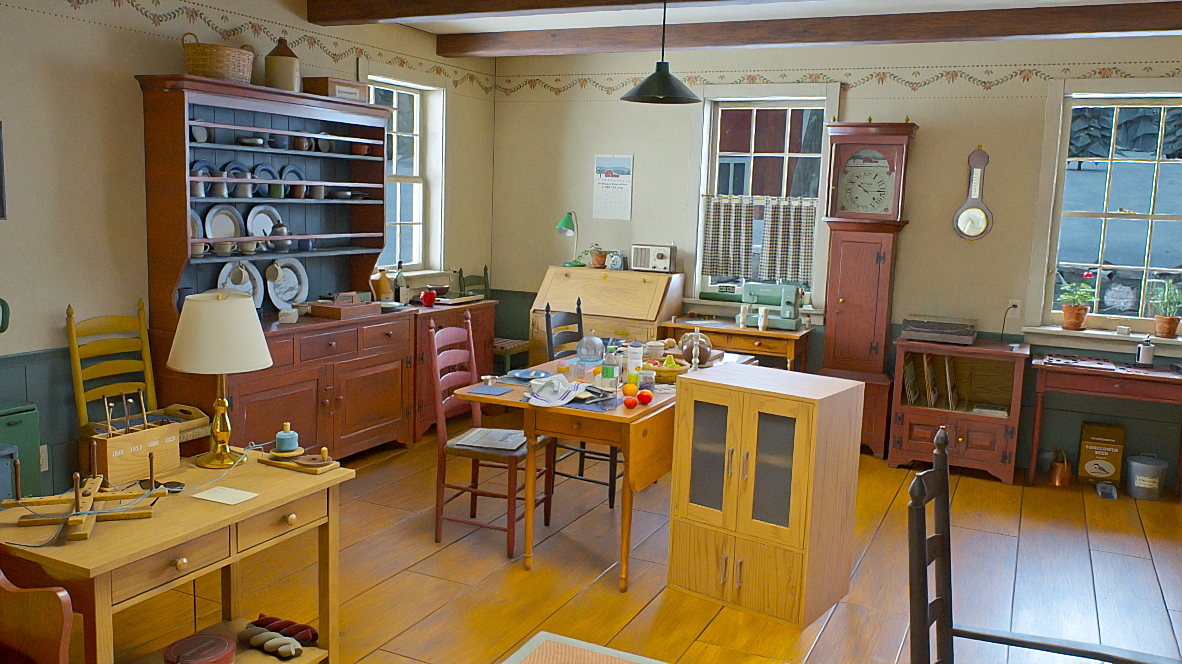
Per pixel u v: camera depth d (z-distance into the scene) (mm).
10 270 3976
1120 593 4018
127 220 4460
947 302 6012
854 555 4341
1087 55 5540
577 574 4009
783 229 6436
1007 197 5800
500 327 7441
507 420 6654
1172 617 3798
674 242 6752
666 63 4271
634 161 6816
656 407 3861
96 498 2399
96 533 2324
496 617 3575
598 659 3268
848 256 5997
